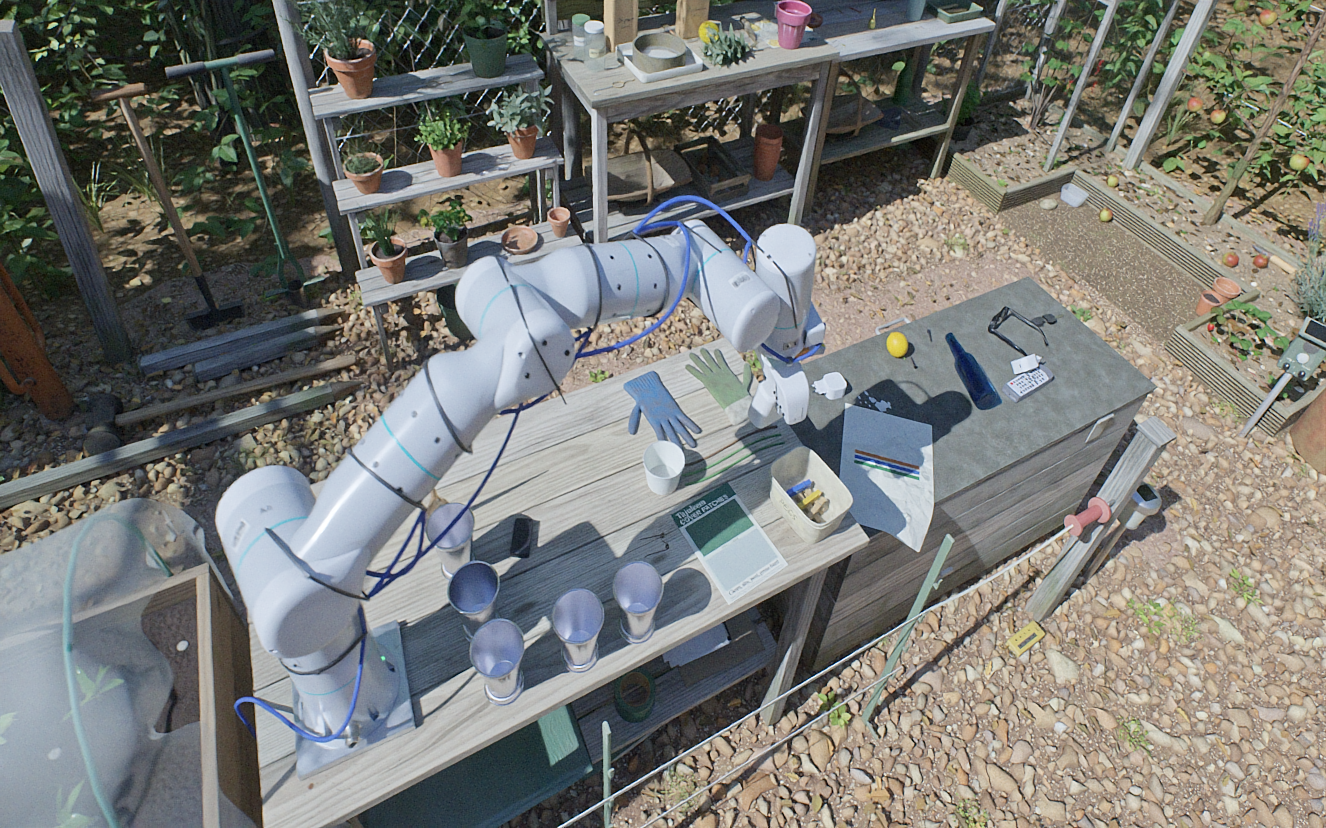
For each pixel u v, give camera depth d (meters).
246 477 0.931
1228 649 2.220
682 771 1.897
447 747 1.163
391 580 0.958
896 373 2.030
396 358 2.841
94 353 2.757
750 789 1.879
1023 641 2.163
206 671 1.251
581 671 1.253
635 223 3.060
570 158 3.314
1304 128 3.705
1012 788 1.922
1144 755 1.993
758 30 3.003
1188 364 3.041
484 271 0.974
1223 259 3.405
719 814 1.852
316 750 1.134
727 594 1.366
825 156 3.458
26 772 1.167
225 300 2.963
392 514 0.889
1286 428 2.860
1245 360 2.985
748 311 1.106
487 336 0.917
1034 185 3.762
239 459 2.443
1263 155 3.869
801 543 1.451
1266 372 2.940
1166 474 2.662
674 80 2.656
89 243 2.452
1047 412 1.965
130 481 2.387
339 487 0.874
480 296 0.953
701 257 1.170
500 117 2.668
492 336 0.912
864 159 4.043
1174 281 3.447
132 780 1.174
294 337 2.783
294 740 1.157
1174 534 2.493
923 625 2.204
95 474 2.364
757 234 3.521
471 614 1.205
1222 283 3.325
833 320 3.117
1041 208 3.803
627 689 1.798
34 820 1.132
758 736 1.979
